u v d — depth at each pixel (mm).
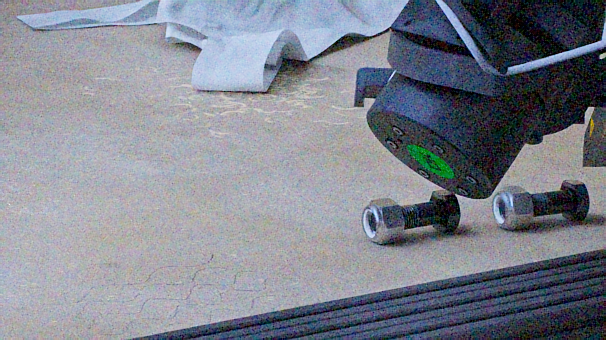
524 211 941
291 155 1081
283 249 914
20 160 1060
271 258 900
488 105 666
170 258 898
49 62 1305
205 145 1099
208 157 1074
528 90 670
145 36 1396
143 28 1425
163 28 1426
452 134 661
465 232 946
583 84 745
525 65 653
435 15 678
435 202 936
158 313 824
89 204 981
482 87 656
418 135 674
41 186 1011
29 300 837
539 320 776
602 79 790
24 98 1202
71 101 1197
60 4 1512
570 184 959
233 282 866
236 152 1085
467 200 1000
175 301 839
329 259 900
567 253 916
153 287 857
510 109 671
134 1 1530
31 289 851
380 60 1331
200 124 1146
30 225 944
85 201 986
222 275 875
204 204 984
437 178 708
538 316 776
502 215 955
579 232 949
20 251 904
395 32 687
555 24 679
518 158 1084
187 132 1127
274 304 838
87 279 866
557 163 1075
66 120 1150
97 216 960
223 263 892
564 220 969
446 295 798
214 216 964
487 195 687
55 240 921
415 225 930
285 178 1035
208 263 891
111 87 1236
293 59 1329
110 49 1350
